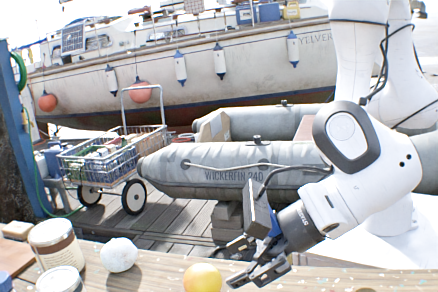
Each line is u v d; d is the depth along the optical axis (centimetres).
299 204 51.4
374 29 52.1
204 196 208.9
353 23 52.2
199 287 60.6
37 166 277.0
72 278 59.6
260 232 46.2
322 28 459.4
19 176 237.1
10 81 248.1
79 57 561.3
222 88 505.4
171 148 216.1
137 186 270.9
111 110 565.2
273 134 278.0
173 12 565.5
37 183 272.0
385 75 53.1
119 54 498.7
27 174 269.5
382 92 74.5
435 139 168.3
